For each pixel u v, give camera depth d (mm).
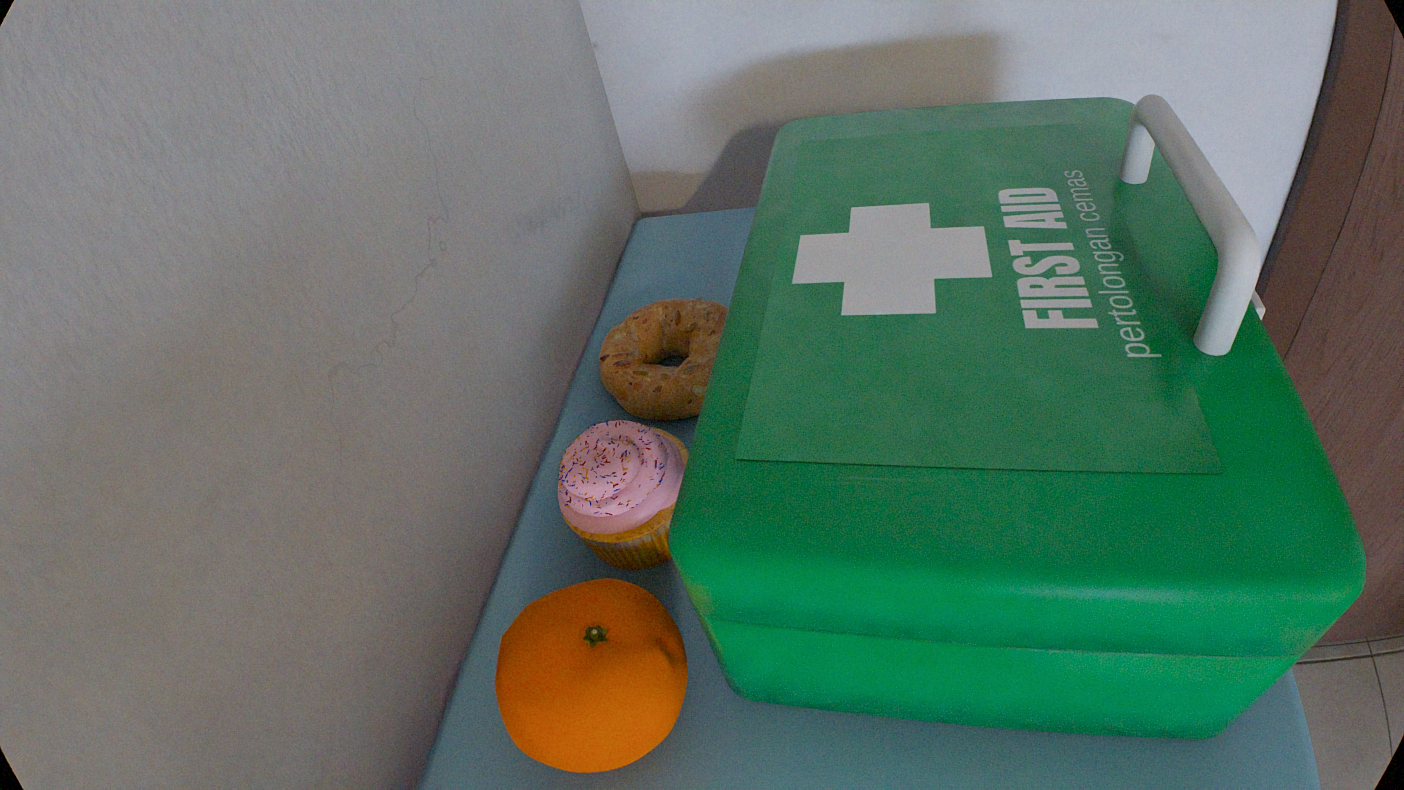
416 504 283
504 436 354
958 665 187
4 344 132
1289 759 189
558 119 428
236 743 189
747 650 209
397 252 276
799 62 470
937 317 222
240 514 198
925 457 184
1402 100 391
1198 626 150
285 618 213
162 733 165
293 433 221
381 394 265
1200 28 402
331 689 230
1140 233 232
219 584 189
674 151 535
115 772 149
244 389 202
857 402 203
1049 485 170
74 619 145
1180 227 230
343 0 242
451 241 313
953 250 246
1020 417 187
